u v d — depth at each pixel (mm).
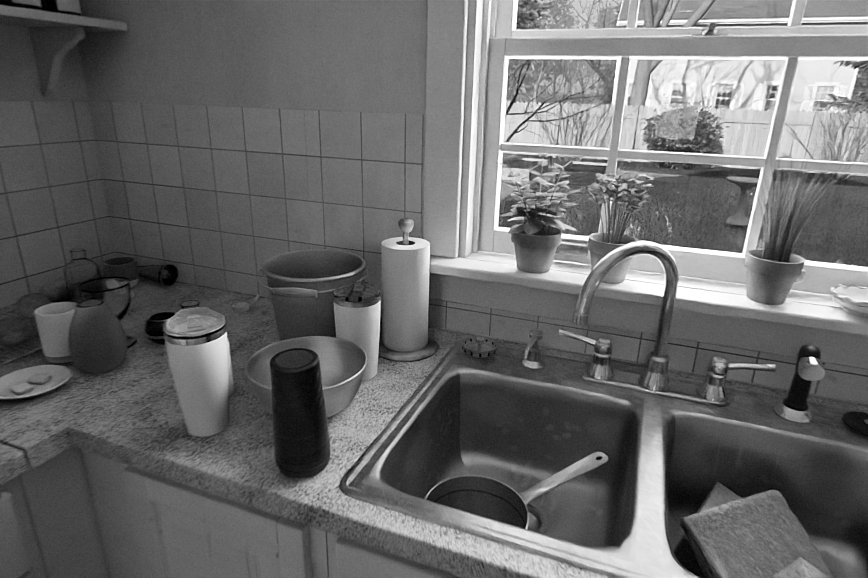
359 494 762
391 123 1199
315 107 1264
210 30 1303
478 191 1231
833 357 1017
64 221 1485
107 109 1482
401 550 708
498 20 1168
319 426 780
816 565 838
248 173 1379
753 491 975
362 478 796
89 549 1013
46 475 915
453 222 1207
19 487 874
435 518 723
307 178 1321
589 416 1049
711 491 966
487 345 1210
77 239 1527
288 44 1241
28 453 847
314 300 1079
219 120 1362
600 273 881
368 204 1281
